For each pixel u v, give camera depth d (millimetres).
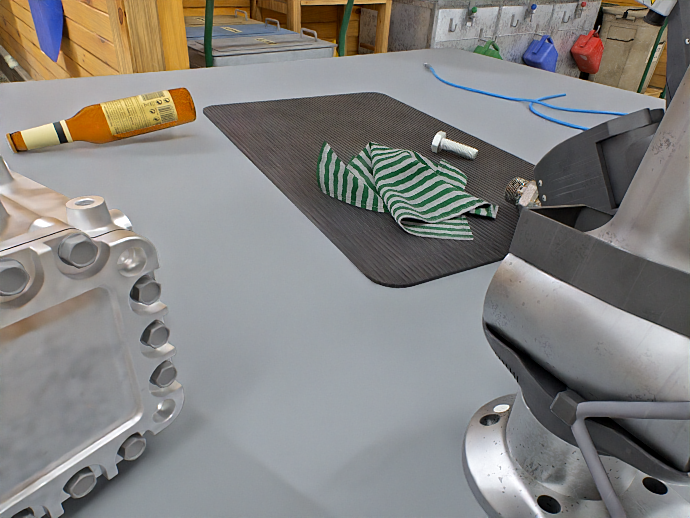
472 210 559
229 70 1090
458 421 326
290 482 284
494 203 594
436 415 329
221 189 595
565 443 245
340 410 328
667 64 414
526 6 3024
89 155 657
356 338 388
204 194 581
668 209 199
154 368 262
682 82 199
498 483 273
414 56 1333
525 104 988
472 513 274
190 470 287
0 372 203
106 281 225
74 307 219
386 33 2746
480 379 358
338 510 272
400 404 335
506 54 3112
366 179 599
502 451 283
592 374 220
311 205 564
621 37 3567
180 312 402
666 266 196
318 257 482
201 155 679
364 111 879
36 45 2737
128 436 263
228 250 483
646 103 1039
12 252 197
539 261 240
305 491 280
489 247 507
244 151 690
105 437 255
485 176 662
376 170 589
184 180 610
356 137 763
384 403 335
